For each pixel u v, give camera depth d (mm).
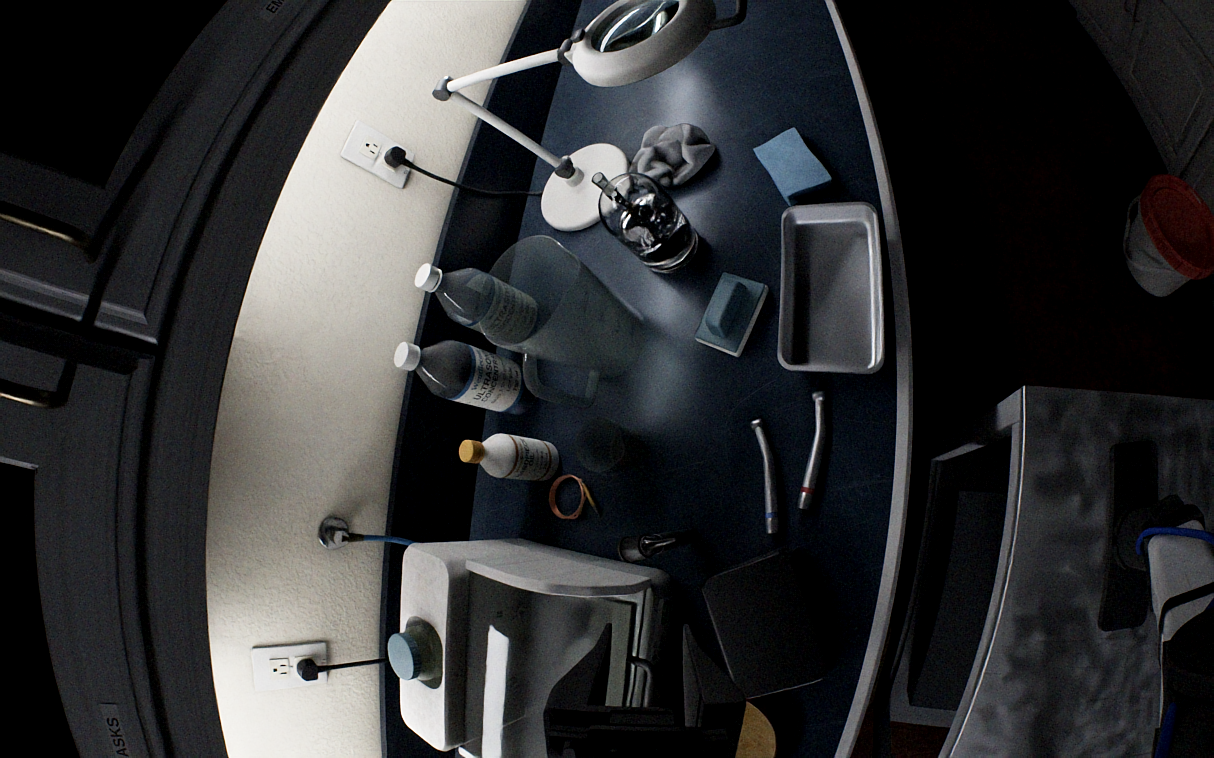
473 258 696
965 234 1012
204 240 174
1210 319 413
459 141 669
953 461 855
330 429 520
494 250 734
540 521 625
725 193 560
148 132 119
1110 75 583
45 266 86
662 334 574
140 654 121
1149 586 140
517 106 752
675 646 476
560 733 160
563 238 715
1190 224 367
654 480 540
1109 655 190
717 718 168
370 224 552
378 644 558
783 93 532
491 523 678
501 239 746
